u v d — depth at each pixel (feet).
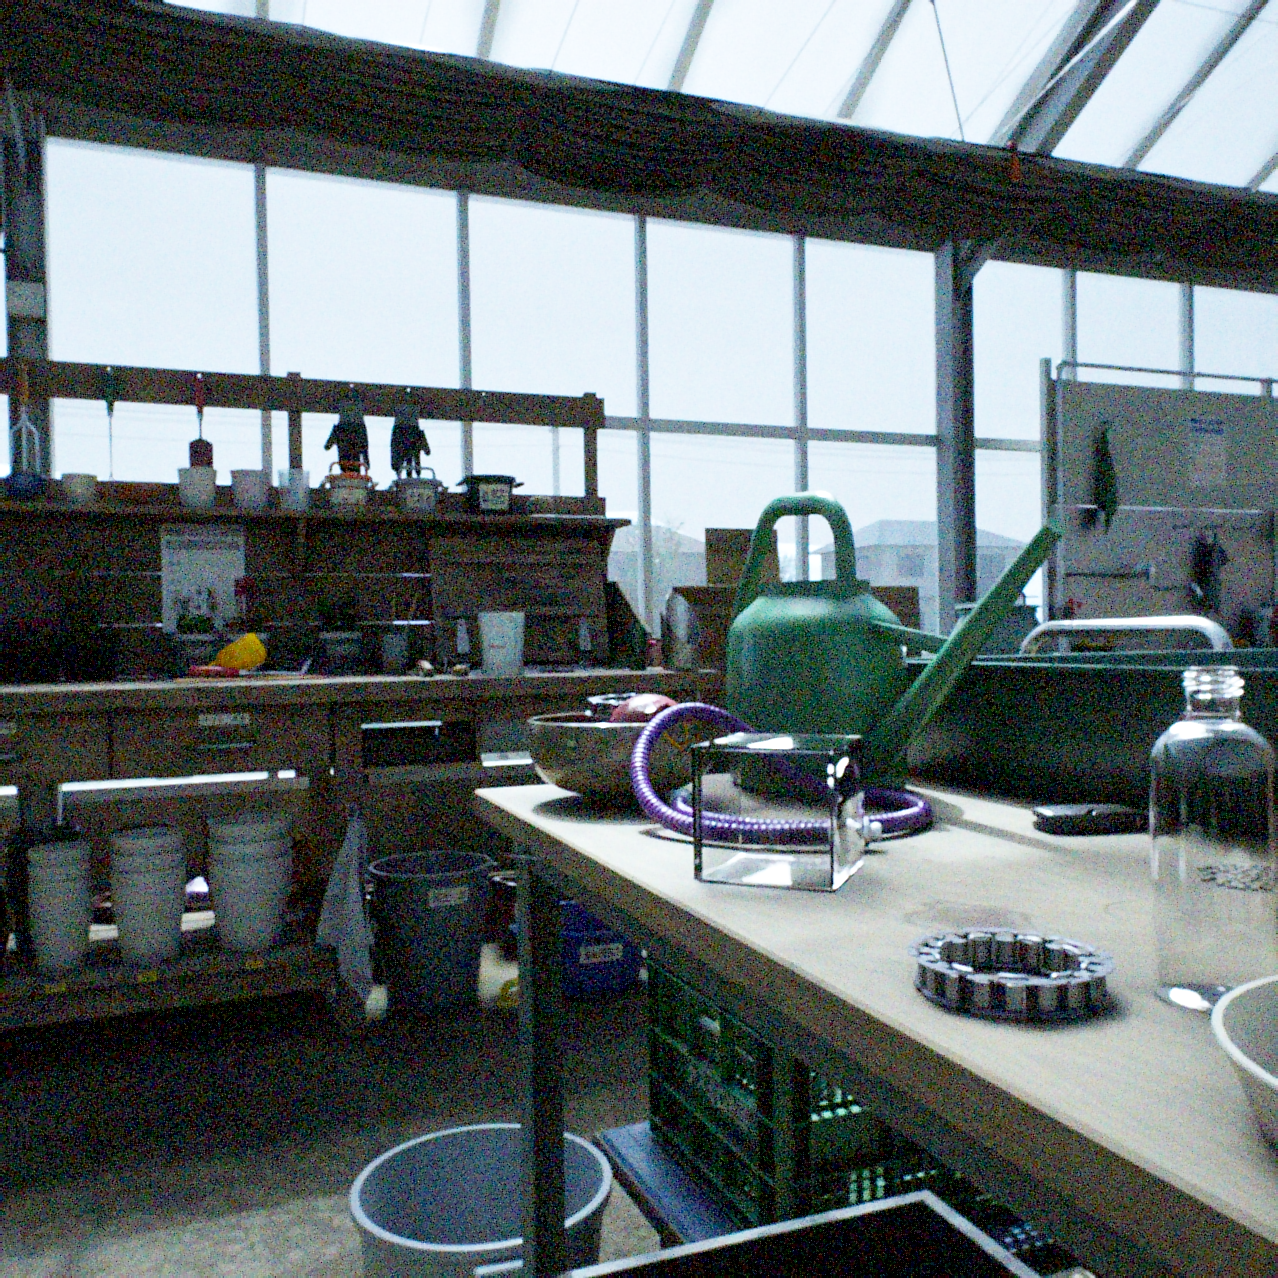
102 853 10.383
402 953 8.692
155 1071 7.719
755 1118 4.257
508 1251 3.839
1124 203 12.427
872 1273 3.417
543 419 11.359
